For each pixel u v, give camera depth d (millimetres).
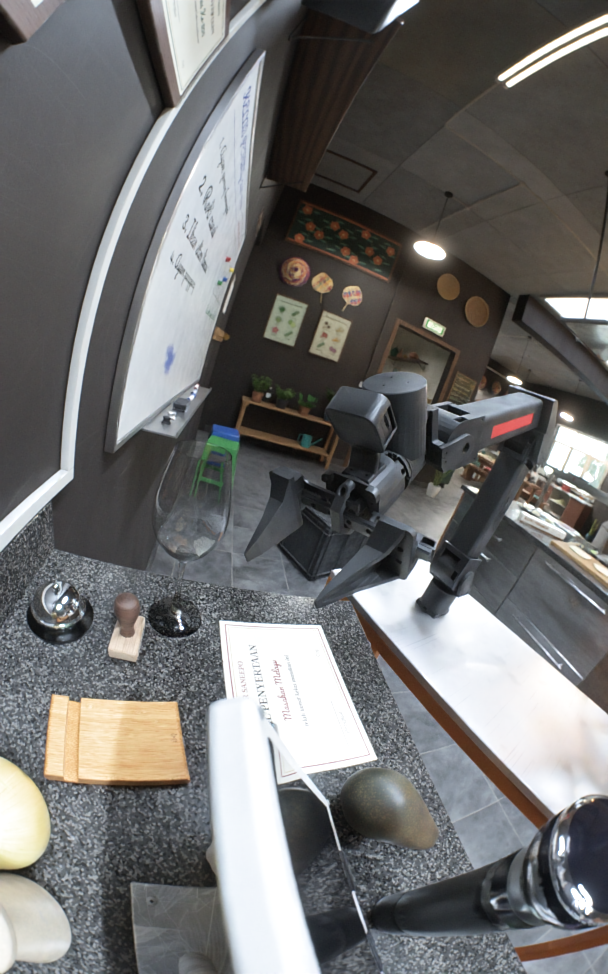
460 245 3635
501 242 3074
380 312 4186
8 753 132
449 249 3891
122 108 160
